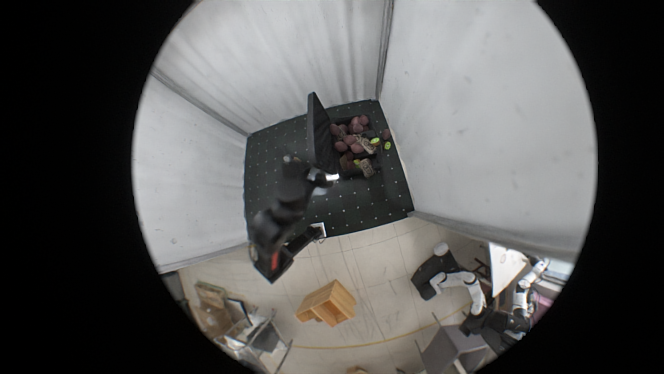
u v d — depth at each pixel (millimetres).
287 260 311
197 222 330
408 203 746
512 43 89
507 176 179
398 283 1217
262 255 201
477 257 1257
